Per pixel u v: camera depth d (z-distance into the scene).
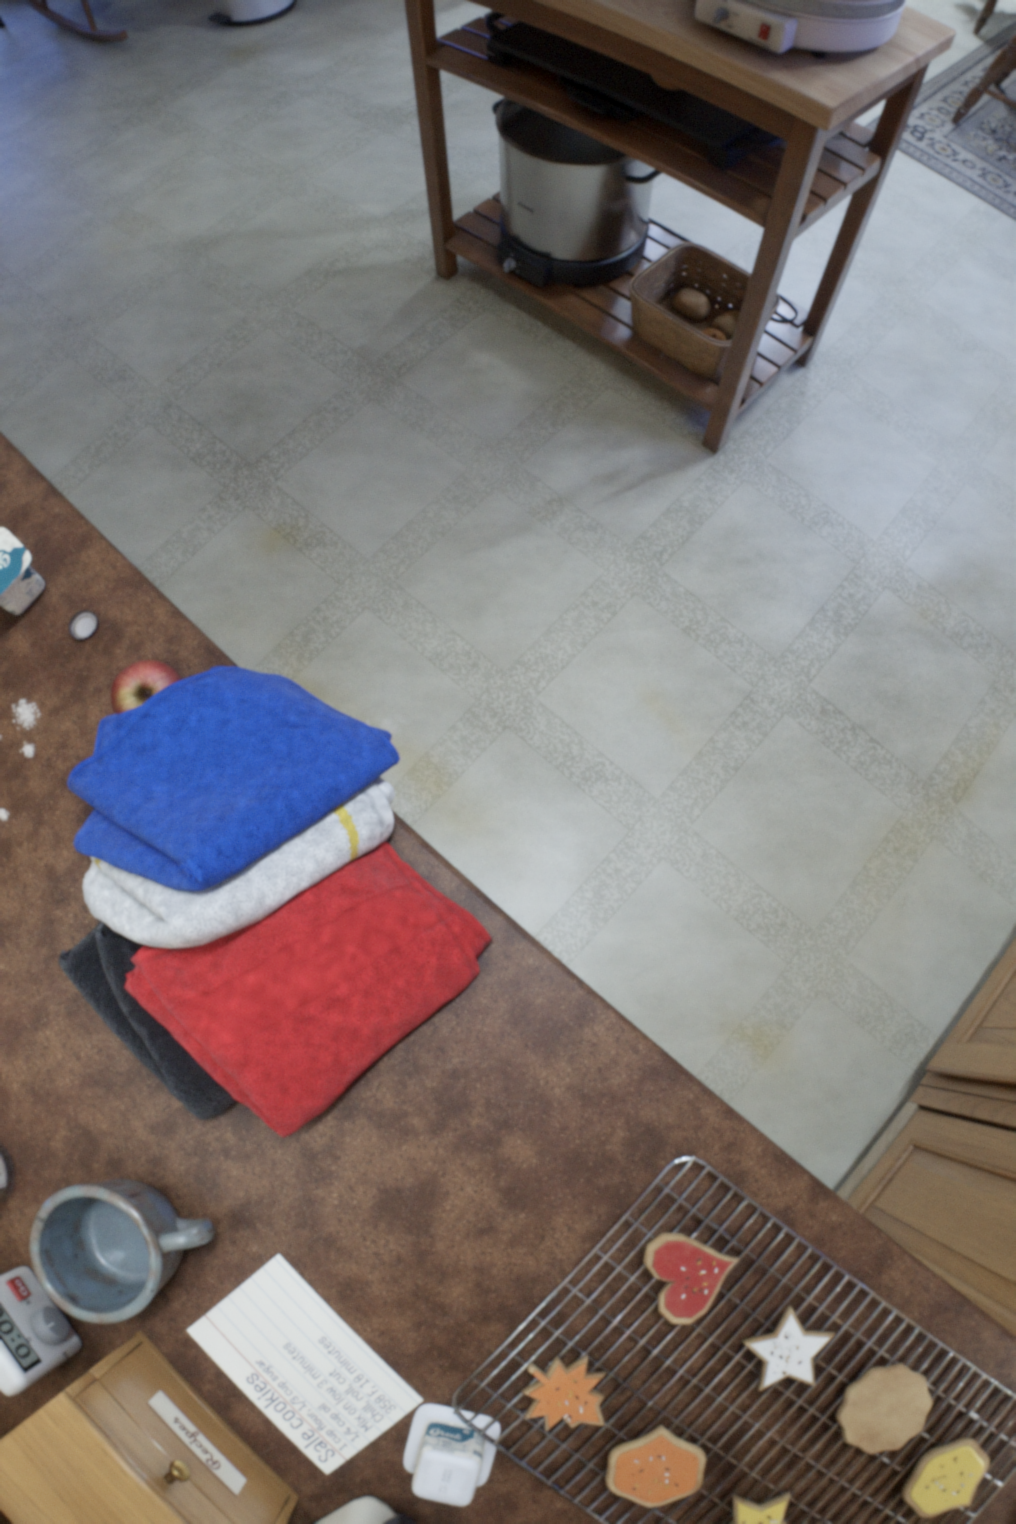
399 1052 0.599
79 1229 0.543
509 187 1.618
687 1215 0.545
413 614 1.705
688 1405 0.515
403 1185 0.570
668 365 1.732
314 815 0.587
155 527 1.782
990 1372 0.510
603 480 1.794
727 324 1.702
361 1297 0.544
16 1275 0.521
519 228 1.697
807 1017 1.459
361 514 1.778
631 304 1.696
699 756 1.608
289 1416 0.514
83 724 0.678
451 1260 0.553
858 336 1.922
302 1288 0.545
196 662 0.693
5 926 0.627
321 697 1.656
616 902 1.530
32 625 0.707
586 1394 0.498
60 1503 0.387
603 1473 0.486
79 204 2.147
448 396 1.869
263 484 1.807
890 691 1.642
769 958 1.493
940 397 1.866
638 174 1.540
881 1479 0.488
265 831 0.561
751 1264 0.547
